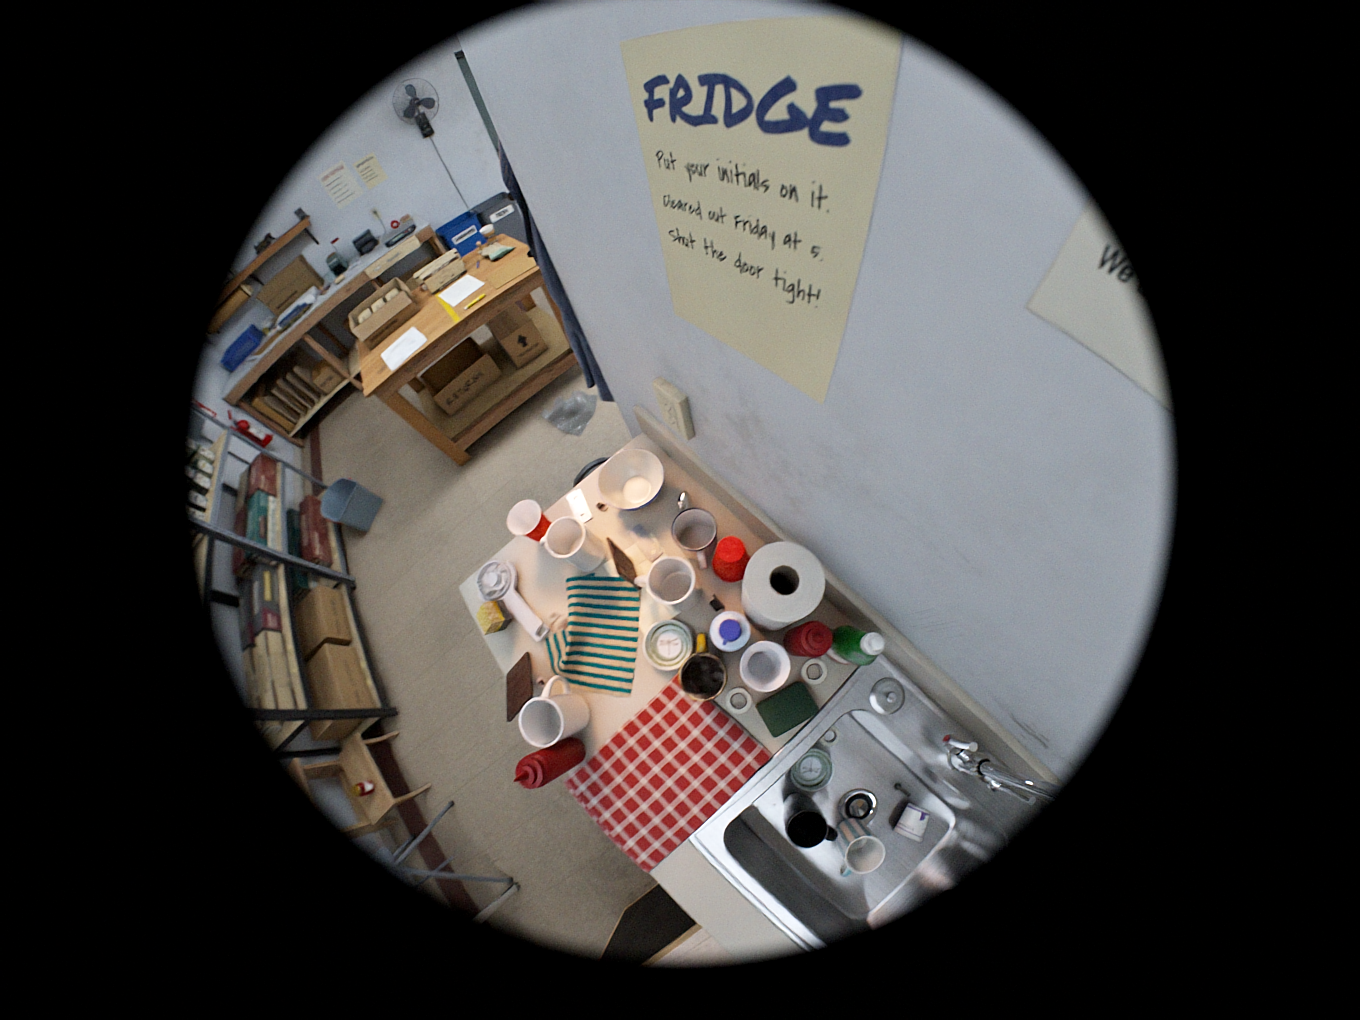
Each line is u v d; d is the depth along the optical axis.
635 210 0.323
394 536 1.951
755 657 0.618
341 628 1.514
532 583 0.748
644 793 0.520
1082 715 0.241
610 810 0.509
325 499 1.892
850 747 0.636
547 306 2.839
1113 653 0.181
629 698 0.612
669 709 0.589
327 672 1.270
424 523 1.962
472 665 1.522
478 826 1.141
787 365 0.323
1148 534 0.127
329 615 1.489
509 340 2.000
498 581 0.735
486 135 2.596
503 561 0.782
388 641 1.622
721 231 0.263
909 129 0.117
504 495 1.968
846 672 0.579
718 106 0.175
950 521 0.278
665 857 0.462
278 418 2.339
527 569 0.765
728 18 0.123
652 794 0.518
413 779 1.253
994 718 0.414
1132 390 0.107
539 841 1.105
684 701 0.592
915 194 0.139
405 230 2.294
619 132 0.251
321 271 2.369
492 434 2.213
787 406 0.372
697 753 0.546
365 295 2.819
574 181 0.357
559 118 0.284
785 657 0.524
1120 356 0.104
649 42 0.161
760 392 0.395
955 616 0.357
